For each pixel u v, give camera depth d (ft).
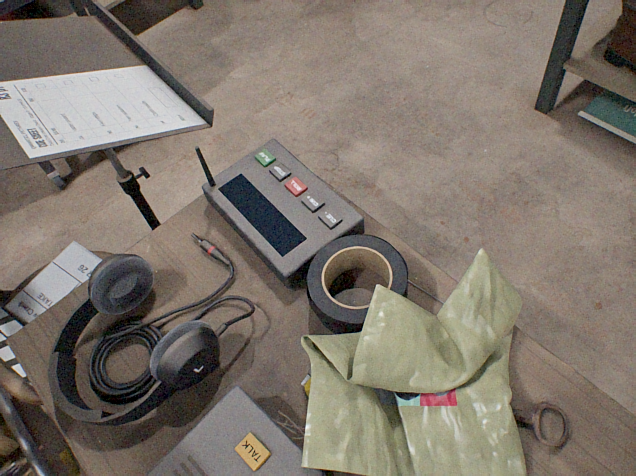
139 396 2.056
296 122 6.752
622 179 5.683
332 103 6.864
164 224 2.509
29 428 4.955
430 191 5.902
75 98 2.857
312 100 6.940
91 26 3.546
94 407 2.053
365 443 1.693
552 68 5.832
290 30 7.821
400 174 6.085
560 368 1.922
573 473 1.733
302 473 1.662
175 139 6.847
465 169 6.012
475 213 5.670
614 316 4.871
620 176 5.707
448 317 1.811
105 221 6.230
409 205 5.831
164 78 3.188
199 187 6.345
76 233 6.183
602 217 5.457
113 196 6.432
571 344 4.777
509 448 1.714
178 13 8.412
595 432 1.792
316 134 6.594
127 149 6.851
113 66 3.206
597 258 5.211
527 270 5.230
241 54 7.649
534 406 1.861
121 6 8.724
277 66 7.405
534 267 5.239
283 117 6.830
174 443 1.941
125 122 2.786
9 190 6.701
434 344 1.904
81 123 2.698
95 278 2.082
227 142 6.704
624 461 1.734
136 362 2.136
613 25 5.965
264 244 2.217
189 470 1.707
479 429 1.750
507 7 7.509
